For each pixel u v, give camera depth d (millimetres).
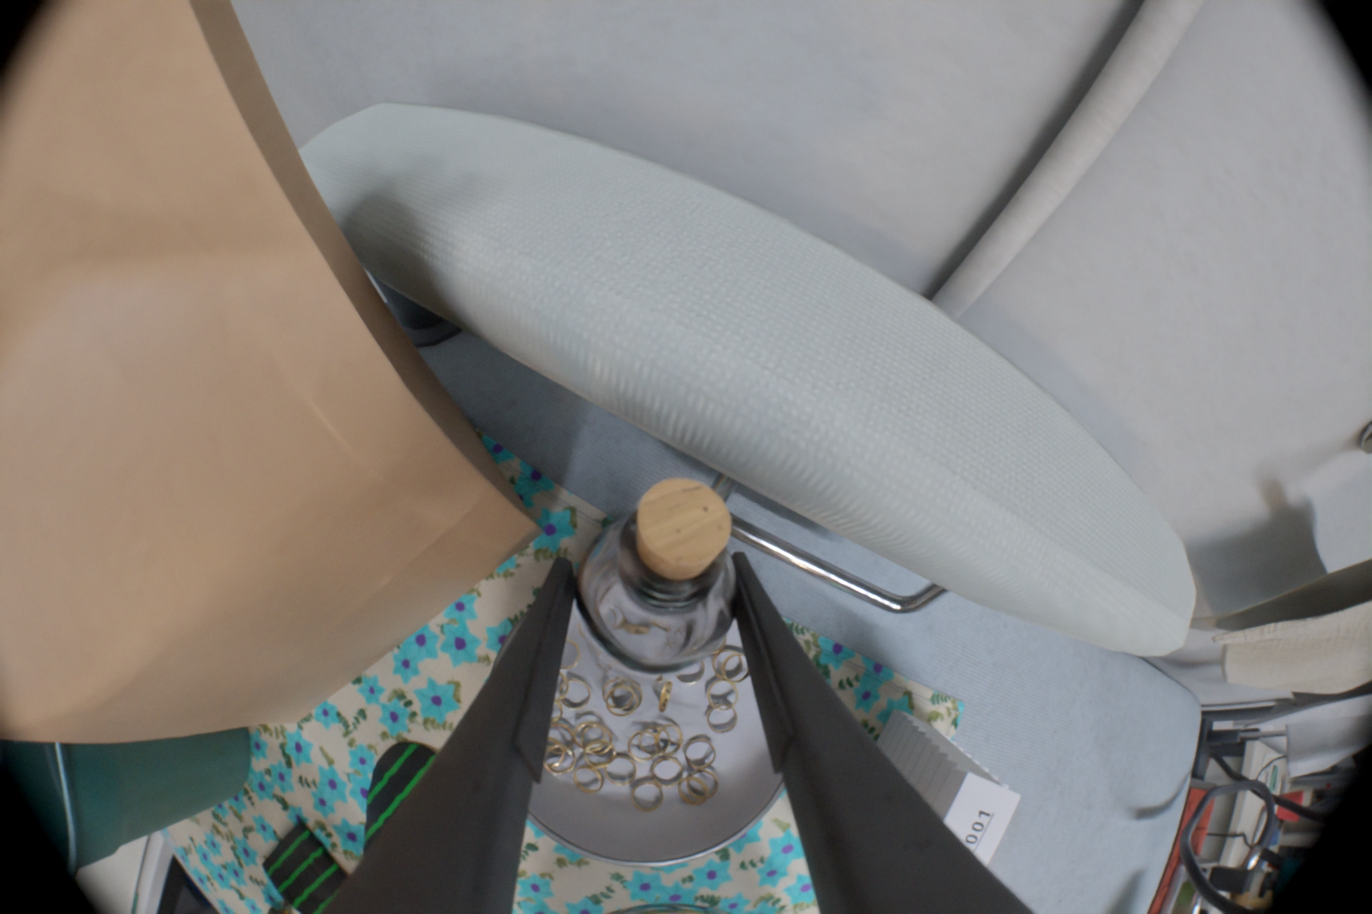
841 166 159
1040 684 217
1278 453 73
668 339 110
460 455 120
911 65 107
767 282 124
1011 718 205
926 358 119
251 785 113
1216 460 113
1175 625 83
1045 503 100
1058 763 181
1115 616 88
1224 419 99
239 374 58
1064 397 172
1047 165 94
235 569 63
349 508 89
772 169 179
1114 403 150
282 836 102
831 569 175
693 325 112
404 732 168
